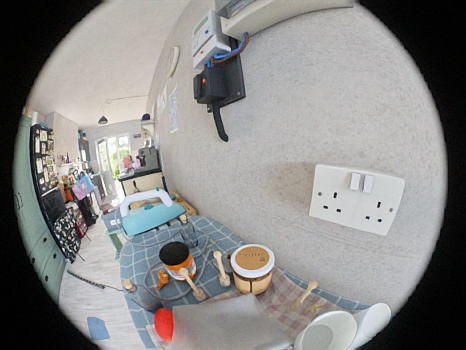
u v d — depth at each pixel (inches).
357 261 4.81
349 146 5.27
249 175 12.79
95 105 54.91
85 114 56.24
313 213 6.65
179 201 31.47
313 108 6.44
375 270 3.09
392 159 2.93
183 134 24.83
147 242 12.45
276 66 7.15
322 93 5.55
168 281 7.37
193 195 27.83
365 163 4.59
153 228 15.69
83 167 85.03
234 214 16.58
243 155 12.80
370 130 3.85
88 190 54.43
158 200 32.69
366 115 3.77
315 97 6.04
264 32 6.08
